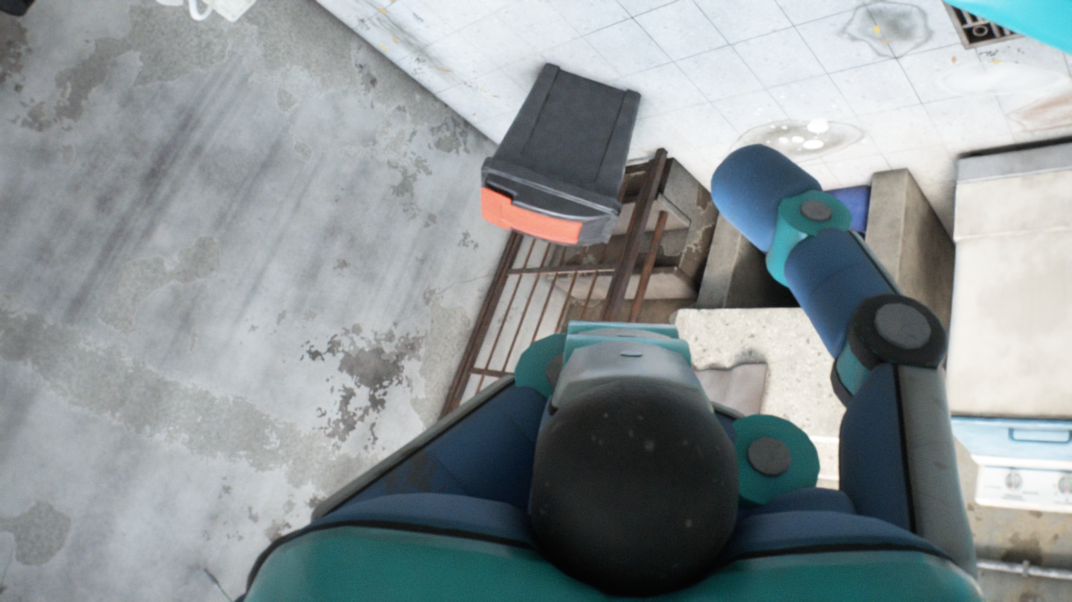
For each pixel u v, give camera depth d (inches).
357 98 93.94
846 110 76.99
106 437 65.84
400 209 96.67
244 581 73.39
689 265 96.78
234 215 79.90
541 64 88.28
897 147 79.48
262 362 79.82
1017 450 62.66
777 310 81.04
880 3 62.18
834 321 4.14
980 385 60.49
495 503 1.98
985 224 68.95
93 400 65.55
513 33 84.46
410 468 3.15
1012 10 10.94
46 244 64.43
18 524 57.82
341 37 93.19
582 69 86.51
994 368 60.41
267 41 85.42
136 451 67.81
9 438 58.88
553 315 114.32
